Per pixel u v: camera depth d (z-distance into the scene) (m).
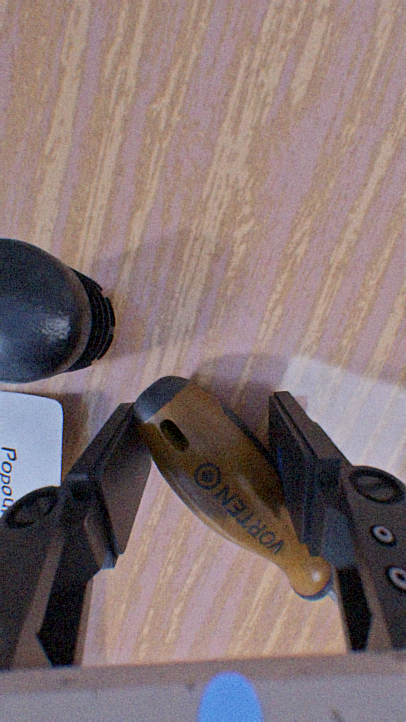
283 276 0.095
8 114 0.090
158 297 0.097
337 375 0.099
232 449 0.074
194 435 0.071
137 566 0.110
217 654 0.114
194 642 0.114
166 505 0.106
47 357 0.065
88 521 0.054
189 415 0.073
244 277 0.096
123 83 0.088
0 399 0.101
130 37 0.087
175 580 0.110
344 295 0.096
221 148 0.091
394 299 0.096
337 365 0.099
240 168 0.091
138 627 0.113
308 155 0.091
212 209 0.093
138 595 0.111
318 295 0.096
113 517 0.062
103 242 0.095
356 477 0.054
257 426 0.102
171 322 0.098
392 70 0.087
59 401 0.102
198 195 0.092
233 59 0.087
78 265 0.096
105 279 0.096
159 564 0.110
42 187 0.093
